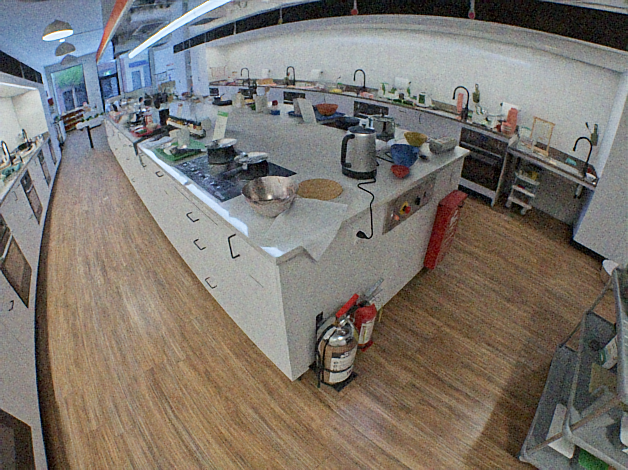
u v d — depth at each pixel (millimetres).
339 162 1447
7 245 1326
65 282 1958
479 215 2891
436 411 1243
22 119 3726
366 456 1077
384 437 1156
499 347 1527
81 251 2344
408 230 1529
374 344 1648
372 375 1471
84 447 920
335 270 1150
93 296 1864
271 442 1146
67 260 2214
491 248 2398
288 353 1187
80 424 1020
